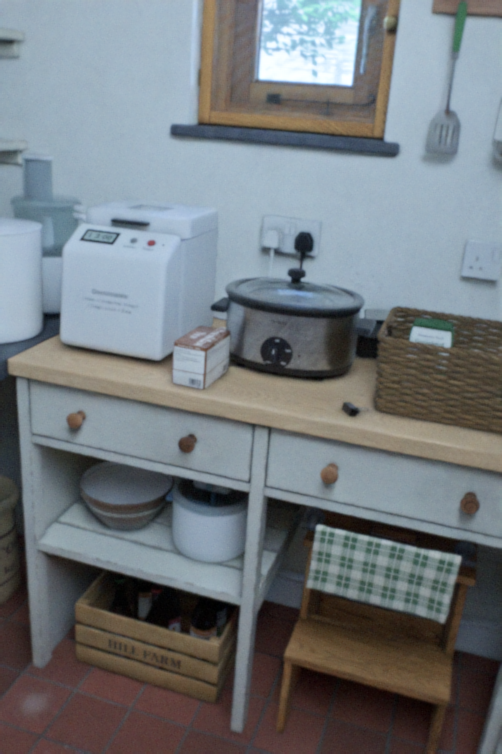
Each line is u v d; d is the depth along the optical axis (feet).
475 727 5.840
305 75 5.674
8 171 6.574
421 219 5.580
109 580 6.556
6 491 6.805
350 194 5.686
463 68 5.137
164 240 5.009
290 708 5.825
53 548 5.627
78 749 5.389
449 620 5.683
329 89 5.921
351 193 5.681
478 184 5.366
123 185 6.265
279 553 5.831
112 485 6.233
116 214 5.189
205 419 4.779
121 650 5.990
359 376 5.207
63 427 5.174
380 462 4.485
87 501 5.681
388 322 4.763
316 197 5.778
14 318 5.299
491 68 5.081
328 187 5.722
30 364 4.982
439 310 5.768
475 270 5.470
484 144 5.262
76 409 5.084
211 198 6.055
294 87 6.002
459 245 5.555
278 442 4.664
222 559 5.546
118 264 4.963
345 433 4.404
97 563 5.533
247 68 6.069
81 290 5.100
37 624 5.948
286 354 4.946
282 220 5.812
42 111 6.272
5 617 6.688
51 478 5.794
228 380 4.948
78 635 6.094
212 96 6.122
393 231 5.677
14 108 6.346
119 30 5.824
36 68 6.156
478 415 4.395
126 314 5.038
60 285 5.977
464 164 5.350
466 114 5.232
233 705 5.558
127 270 4.953
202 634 6.154
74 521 5.970
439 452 4.254
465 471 4.329
